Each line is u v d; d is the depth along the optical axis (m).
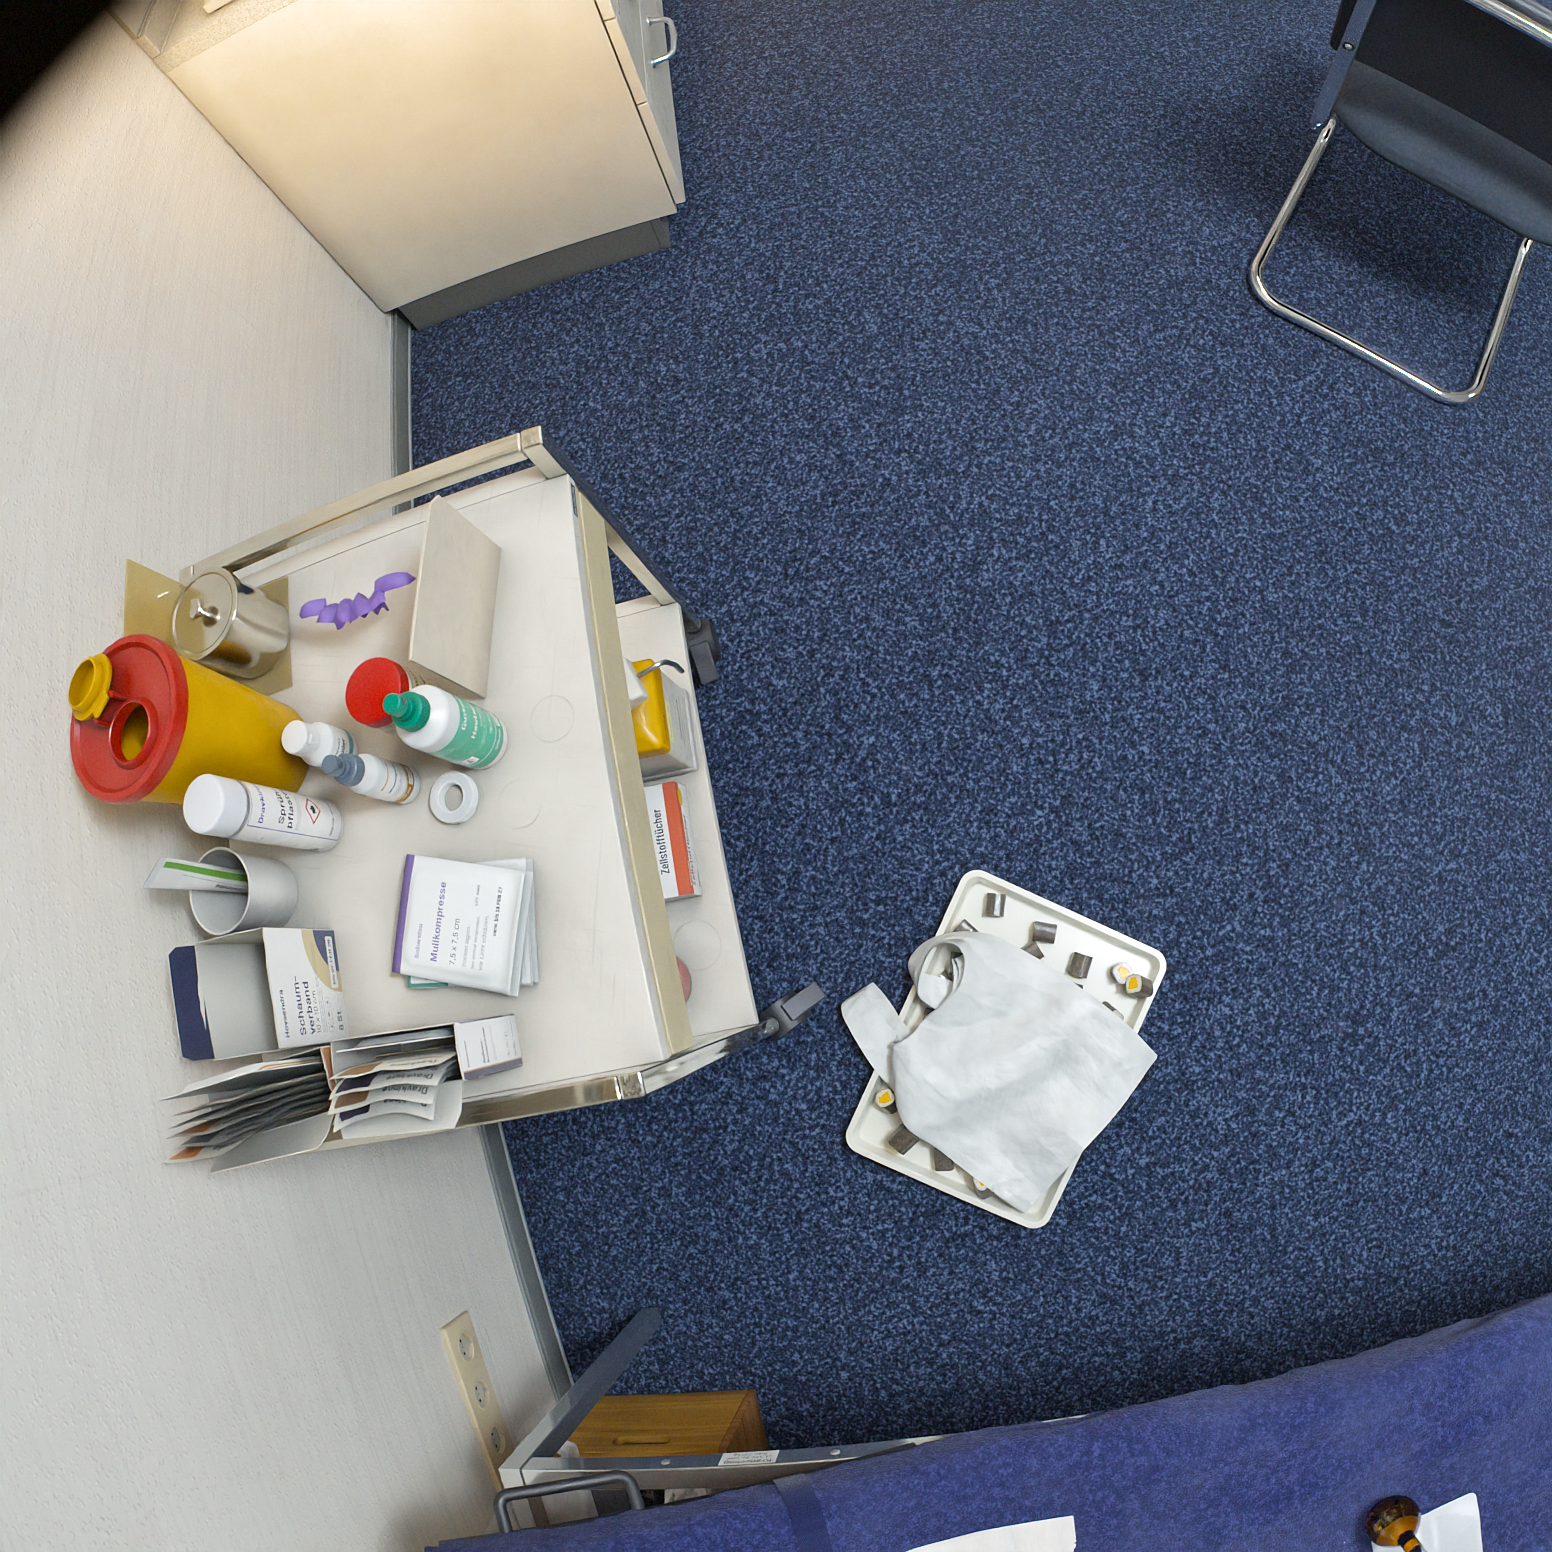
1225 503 1.632
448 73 1.050
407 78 1.027
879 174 1.658
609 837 0.959
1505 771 1.616
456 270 1.516
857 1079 1.605
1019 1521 0.945
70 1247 0.651
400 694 0.805
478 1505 1.188
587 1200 1.600
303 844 0.906
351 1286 1.085
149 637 0.718
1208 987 1.607
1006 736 1.621
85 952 0.761
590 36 1.076
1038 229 1.652
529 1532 0.825
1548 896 1.608
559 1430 1.121
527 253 1.540
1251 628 1.625
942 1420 1.586
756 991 1.610
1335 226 1.652
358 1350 1.055
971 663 1.625
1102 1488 0.946
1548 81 0.899
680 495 1.637
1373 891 1.610
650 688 1.229
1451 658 1.622
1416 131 1.173
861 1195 1.599
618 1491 1.370
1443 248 1.650
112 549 0.842
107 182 0.740
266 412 1.171
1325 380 1.640
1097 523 1.632
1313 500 1.632
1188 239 1.651
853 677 1.625
